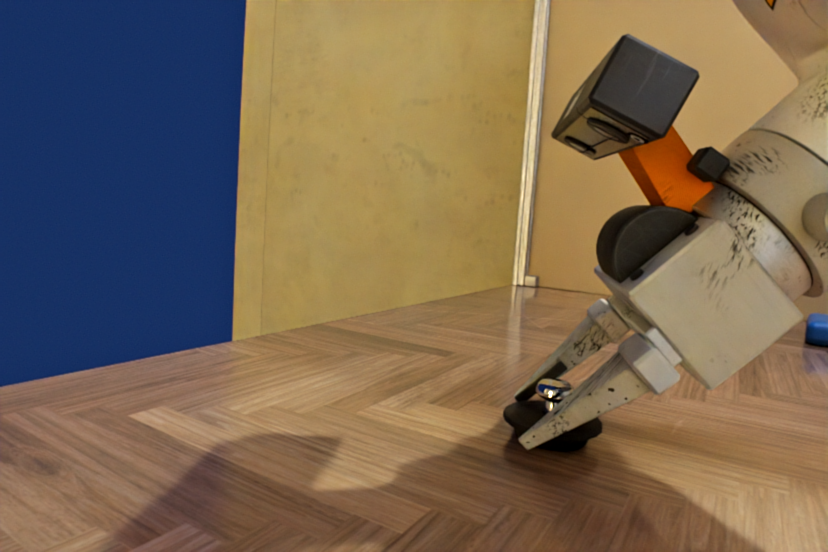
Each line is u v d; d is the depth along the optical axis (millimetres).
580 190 869
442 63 1485
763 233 213
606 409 221
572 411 227
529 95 883
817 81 222
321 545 169
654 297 215
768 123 227
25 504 176
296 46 1740
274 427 258
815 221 196
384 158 1596
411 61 1533
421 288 1558
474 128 1450
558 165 885
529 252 914
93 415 255
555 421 232
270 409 281
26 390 279
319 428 261
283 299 1825
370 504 196
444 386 340
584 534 184
